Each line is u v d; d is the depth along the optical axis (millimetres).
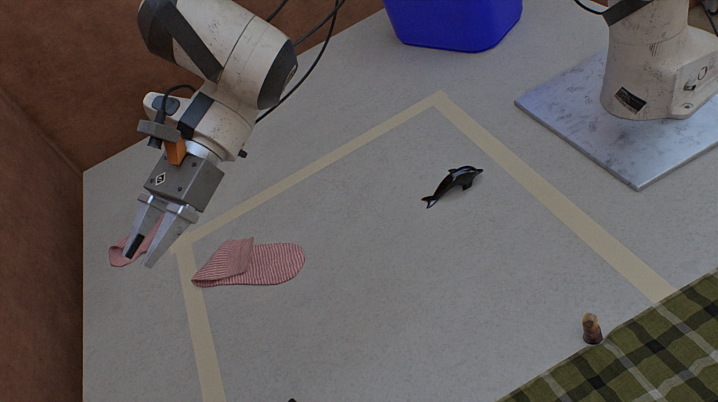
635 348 682
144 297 1064
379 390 764
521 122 1042
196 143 670
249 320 932
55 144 1675
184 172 660
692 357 657
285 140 1273
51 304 1190
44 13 1471
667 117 909
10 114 1520
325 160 1168
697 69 888
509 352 738
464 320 793
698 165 841
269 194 1153
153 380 914
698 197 803
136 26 1577
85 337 1043
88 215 1340
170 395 881
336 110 1287
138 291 1082
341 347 833
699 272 726
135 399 899
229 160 721
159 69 1670
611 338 696
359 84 1332
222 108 670
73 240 1458
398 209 994
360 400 763
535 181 929
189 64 612
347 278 923
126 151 1501
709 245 747
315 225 1039
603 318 726
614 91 935
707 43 883
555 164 940
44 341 1094
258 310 941
